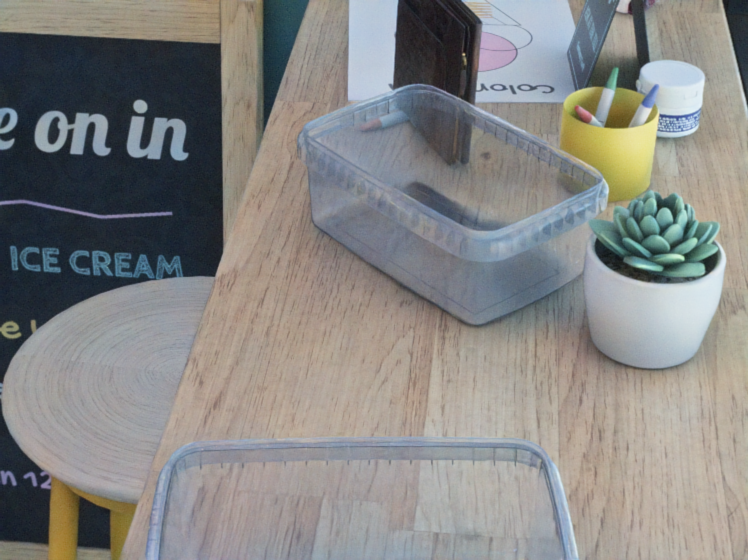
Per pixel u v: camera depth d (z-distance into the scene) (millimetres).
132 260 1753
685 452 863
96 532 1912
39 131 1699
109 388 1338
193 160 1696
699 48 1322
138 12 1628
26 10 1639
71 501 1326
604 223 928
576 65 1260
